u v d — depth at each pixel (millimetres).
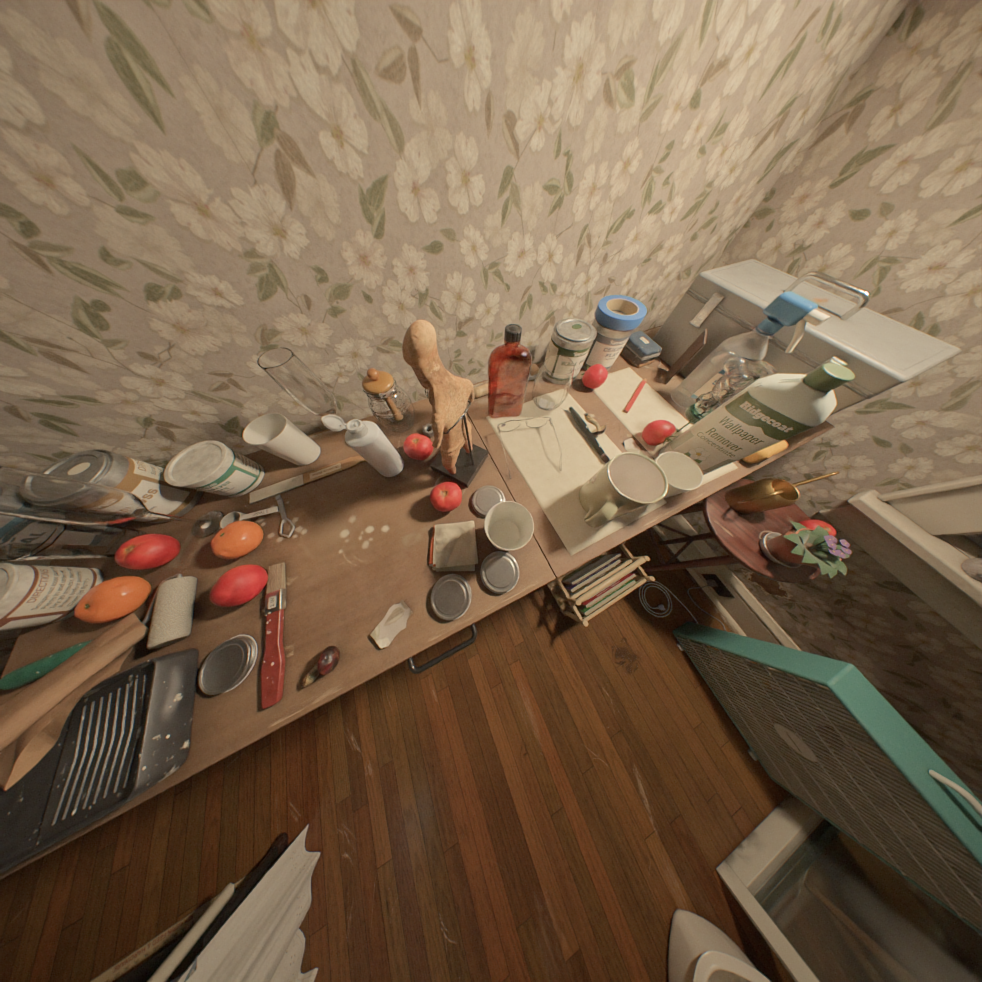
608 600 826
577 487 457
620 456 359
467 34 228
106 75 182
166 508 401
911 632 576
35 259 232
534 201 360
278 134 230
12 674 298
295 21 193
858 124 411
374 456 385
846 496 588
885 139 396
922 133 371
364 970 626
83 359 302
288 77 210
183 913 667
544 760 813
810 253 503
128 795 247
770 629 872
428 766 805
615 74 287
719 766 808
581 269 489
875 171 413
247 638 336
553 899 680
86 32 168
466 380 286
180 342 327
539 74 264
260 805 763
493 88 259
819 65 366
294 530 415
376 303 386
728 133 392
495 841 730
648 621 1013
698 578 1082
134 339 306
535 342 610
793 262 527
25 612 309
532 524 324
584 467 480
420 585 373
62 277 246
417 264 365
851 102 409
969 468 437
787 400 293
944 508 466
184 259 269
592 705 882
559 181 352
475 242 372
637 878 698
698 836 736
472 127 276
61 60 172
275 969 561
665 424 457
